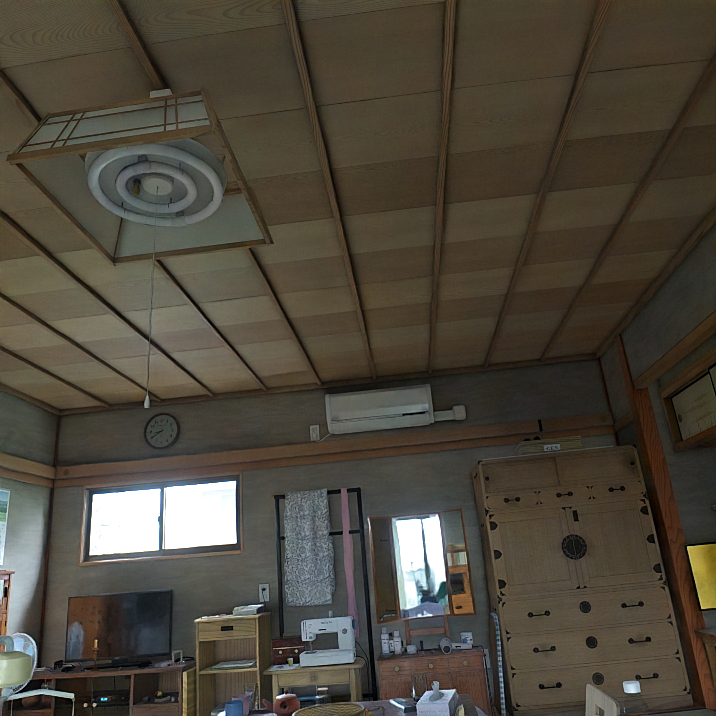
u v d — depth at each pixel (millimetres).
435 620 4088
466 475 4404
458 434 4468
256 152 2115
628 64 1858
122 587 4347
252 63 1743
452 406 4590
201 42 1657
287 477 4518
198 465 4564
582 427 4416
